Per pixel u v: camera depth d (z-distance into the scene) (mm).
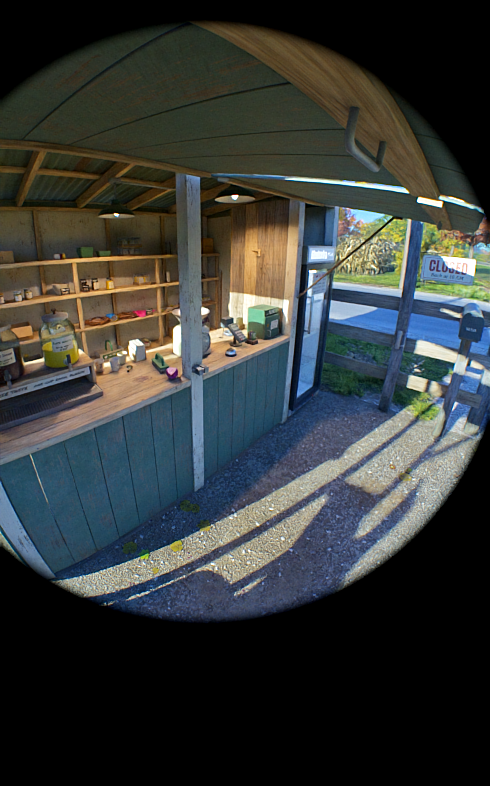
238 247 2511
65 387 1435
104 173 2119
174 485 1625
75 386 1448
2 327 1122
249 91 268
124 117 418
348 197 1127
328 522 1485
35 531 1040
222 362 1744
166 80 262
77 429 1103
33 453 997
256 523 1519
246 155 629
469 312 1649
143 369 1656
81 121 452
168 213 3420
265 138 452
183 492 1701
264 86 252
